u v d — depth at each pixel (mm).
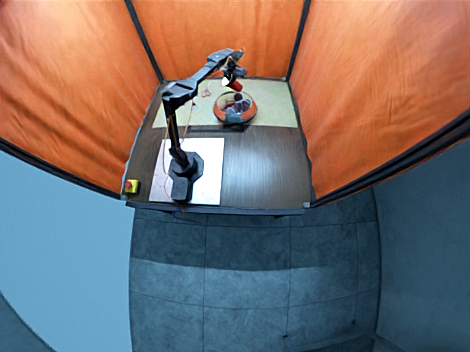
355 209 1405
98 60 467
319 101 651
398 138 261
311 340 960
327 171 626
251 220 1403
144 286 1175
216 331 1038
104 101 587
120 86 673
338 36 397
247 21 672
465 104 85
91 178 556
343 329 966
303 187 774
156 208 748
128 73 706
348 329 958
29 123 240
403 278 837
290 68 959
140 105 889
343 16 329
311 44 619
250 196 763
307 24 610
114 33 487
